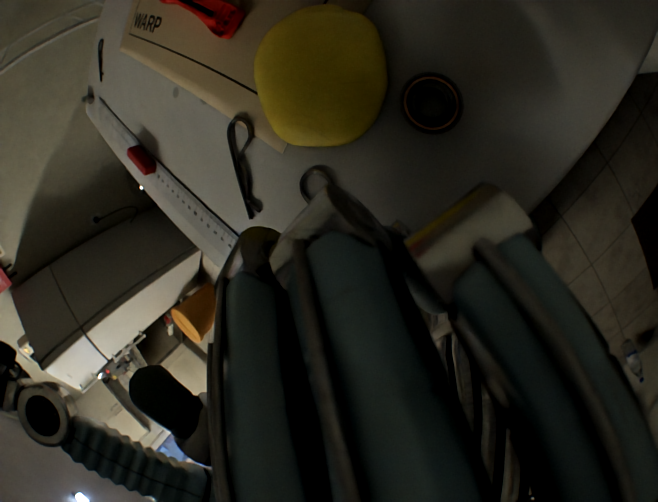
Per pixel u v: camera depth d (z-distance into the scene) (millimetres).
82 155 794
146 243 1400
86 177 899
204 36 118
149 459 139
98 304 964
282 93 108
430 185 120
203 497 146
